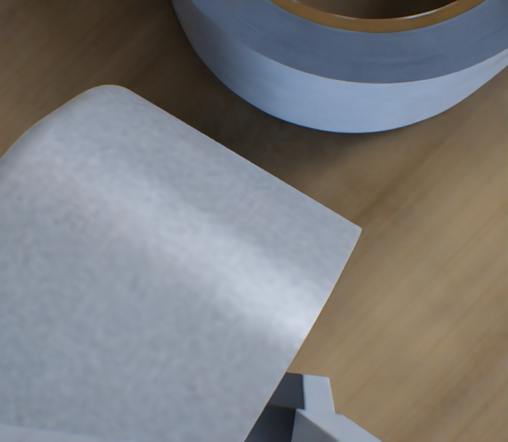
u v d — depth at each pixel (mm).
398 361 198
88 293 110
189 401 108
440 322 199
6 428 83
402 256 202
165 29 213
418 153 206
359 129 202
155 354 109
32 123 210
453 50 163
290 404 117
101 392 108
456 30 163
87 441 82
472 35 163
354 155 206
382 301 201
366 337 199
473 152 205
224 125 208
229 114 209
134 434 107
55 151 116
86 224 112
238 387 108
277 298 111
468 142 206
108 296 110
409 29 163
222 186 123
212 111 209
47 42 213
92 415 108
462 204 204
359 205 204
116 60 212
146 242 112
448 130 207
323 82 166
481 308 200
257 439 117
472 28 163
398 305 200
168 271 111
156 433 107
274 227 120
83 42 213
